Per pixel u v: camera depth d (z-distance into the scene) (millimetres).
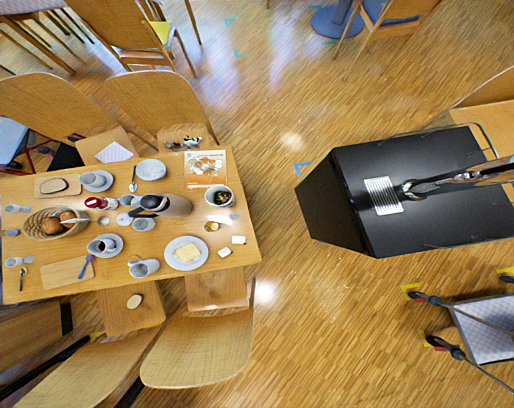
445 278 1448
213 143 1685
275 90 1775
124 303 1022
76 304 1455
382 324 1396
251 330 764
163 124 1118
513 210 660
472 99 962
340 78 1788
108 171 868
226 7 1966
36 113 957
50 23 1964
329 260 1485
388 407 1301
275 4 1964
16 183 864
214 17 1945
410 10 1205
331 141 1671
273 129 1701
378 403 1306
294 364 1357
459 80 1764
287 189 1597
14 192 857
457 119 889
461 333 1144
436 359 1349
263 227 1541
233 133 1700
